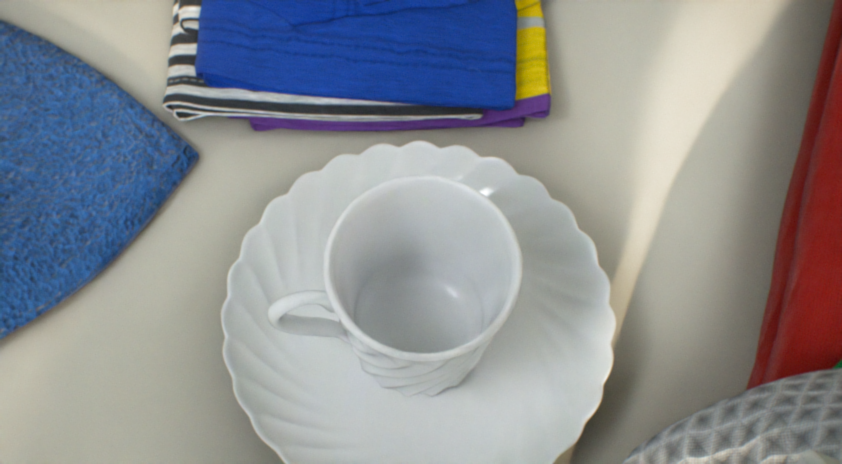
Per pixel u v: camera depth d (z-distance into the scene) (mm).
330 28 503
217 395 472
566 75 518
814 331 442
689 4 530
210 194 498
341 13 501
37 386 472
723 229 497
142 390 472
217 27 503
